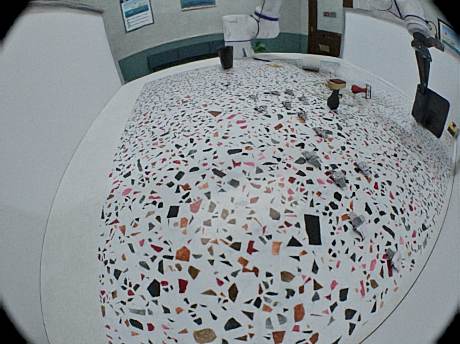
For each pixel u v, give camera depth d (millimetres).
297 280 134
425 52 121
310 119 318
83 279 131
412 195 166
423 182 175
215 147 276
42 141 208
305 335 93
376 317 80
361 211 171
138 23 1585
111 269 147
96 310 106
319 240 159
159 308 121
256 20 678
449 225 80
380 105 389
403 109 392
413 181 182
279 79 507
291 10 1989
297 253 153
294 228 173
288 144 267
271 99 390
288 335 97
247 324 110
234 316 117
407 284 87
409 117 350
